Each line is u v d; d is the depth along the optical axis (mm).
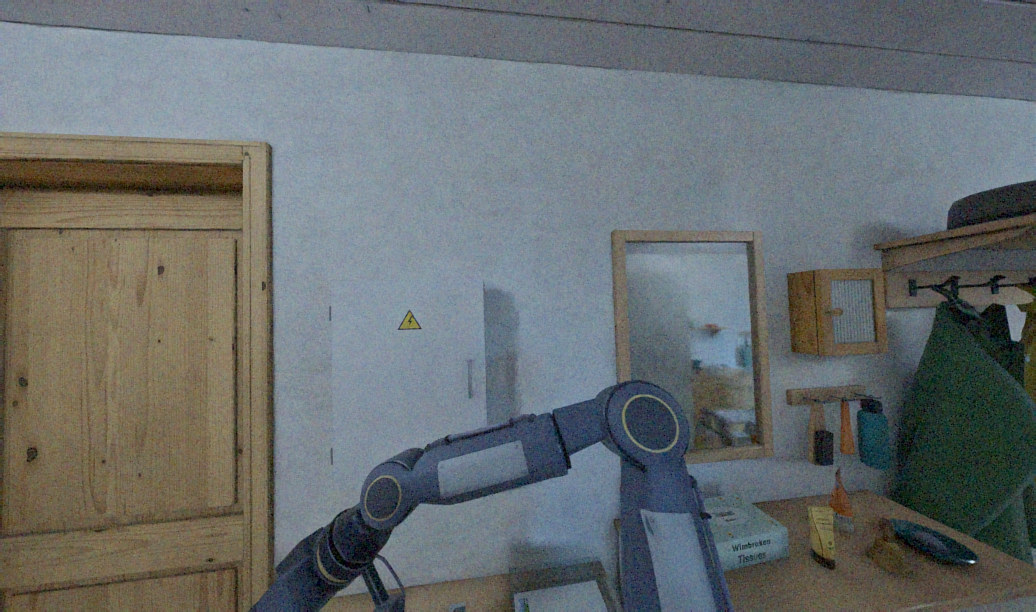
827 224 769
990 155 842
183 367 679
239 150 592
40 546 633
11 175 608
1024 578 498
